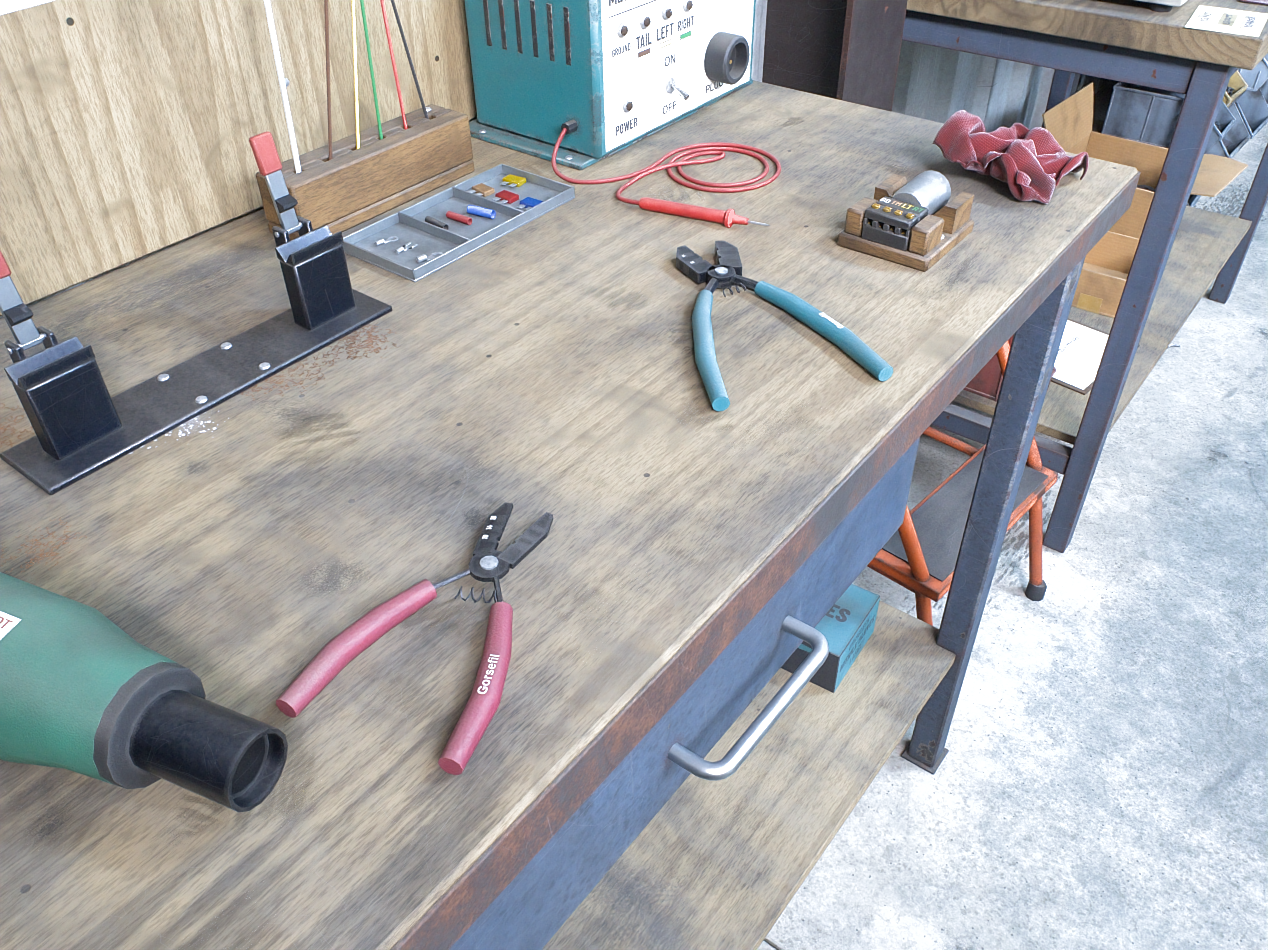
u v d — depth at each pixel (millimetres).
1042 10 1400
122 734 416
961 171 965
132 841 435
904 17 1494
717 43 1040
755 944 1059
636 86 979
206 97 832
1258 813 1444
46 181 759
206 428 664
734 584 550
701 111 1096
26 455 636
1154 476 2022
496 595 534
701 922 1076
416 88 999
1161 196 1445
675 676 523
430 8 976
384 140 897
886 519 739
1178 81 1364
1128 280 1533
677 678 526
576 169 980
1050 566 1831
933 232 801
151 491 615
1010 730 1559
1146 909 1338
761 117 1080
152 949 399
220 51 827
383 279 816
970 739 1547
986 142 922
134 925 406
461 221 885
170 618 534
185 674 442
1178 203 1436
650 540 576
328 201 856
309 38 886
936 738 1463
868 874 1381
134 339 750
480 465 630
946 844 1413
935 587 1447
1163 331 2028
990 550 1231
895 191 862
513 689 495
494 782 455
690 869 1123
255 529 587
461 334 749
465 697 492
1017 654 1674
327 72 824
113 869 425
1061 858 1395
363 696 493
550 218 898
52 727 419
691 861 1130
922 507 1575
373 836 435
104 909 412
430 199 910
